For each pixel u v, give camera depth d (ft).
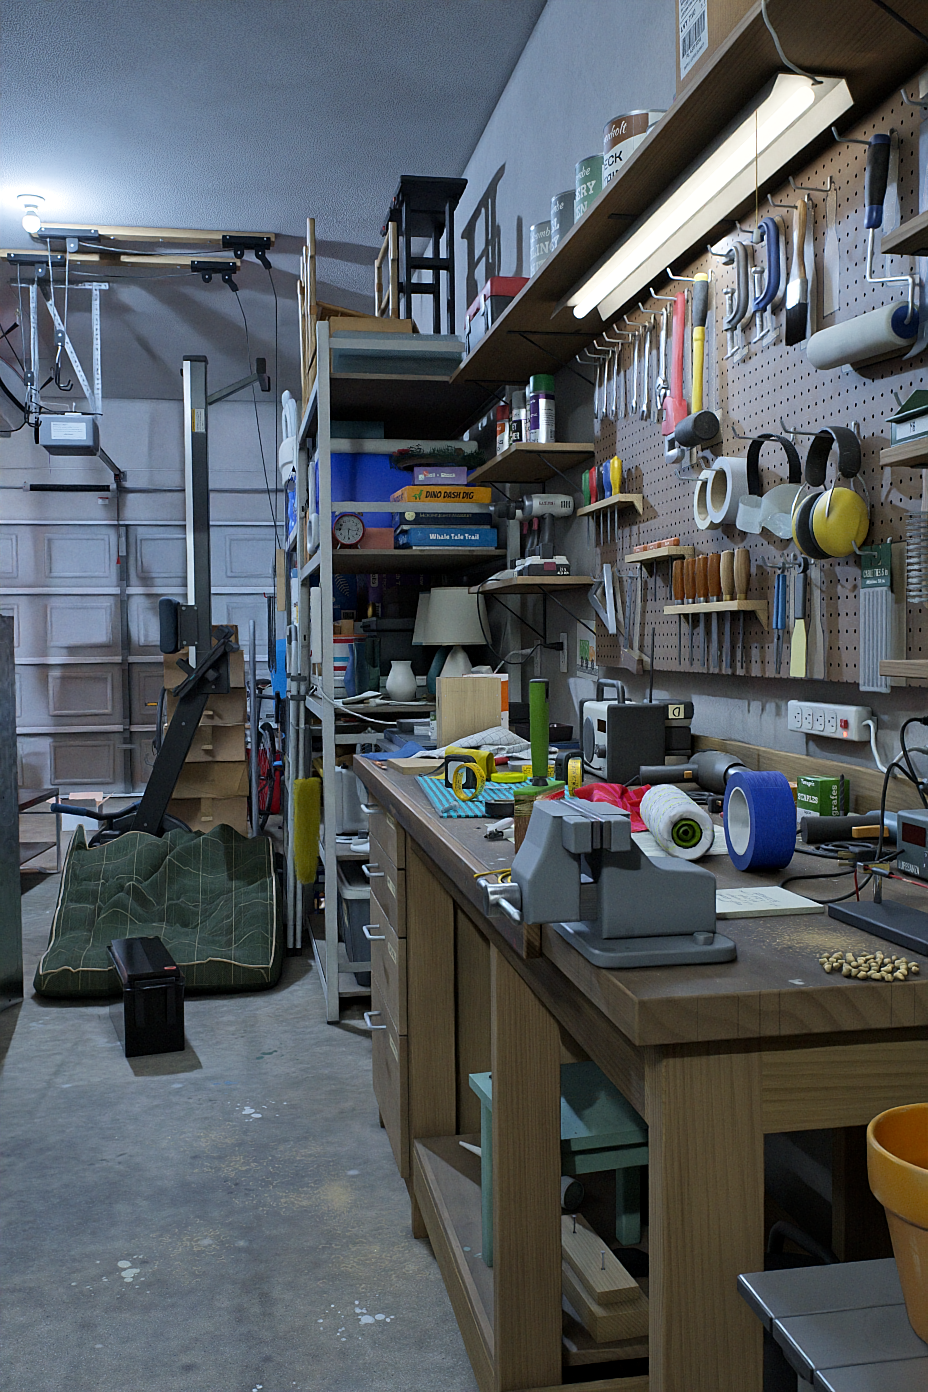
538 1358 5.522
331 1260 7.934
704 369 7.885
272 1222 8.463
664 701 8.021
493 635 15.205
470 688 9.547
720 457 7.182
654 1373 3.393
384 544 13.238
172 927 15.087
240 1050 12.049
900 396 5.581
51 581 31.466
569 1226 6.521
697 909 3.645
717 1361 3.348
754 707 7.590
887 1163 2.635
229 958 13.999
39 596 31.430
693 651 8.167
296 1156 9.549
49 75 13.579
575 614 11.536
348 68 13.504
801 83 5.696
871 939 3.770
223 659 16.707
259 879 15.662
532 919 3.568
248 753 28.248
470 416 15.054
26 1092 10.966
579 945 3.629
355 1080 11.194
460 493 13.265
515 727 10.861
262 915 14.639
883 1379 2.551
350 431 14.432
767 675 7.037
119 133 15.157
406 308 15.145
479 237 15.605
